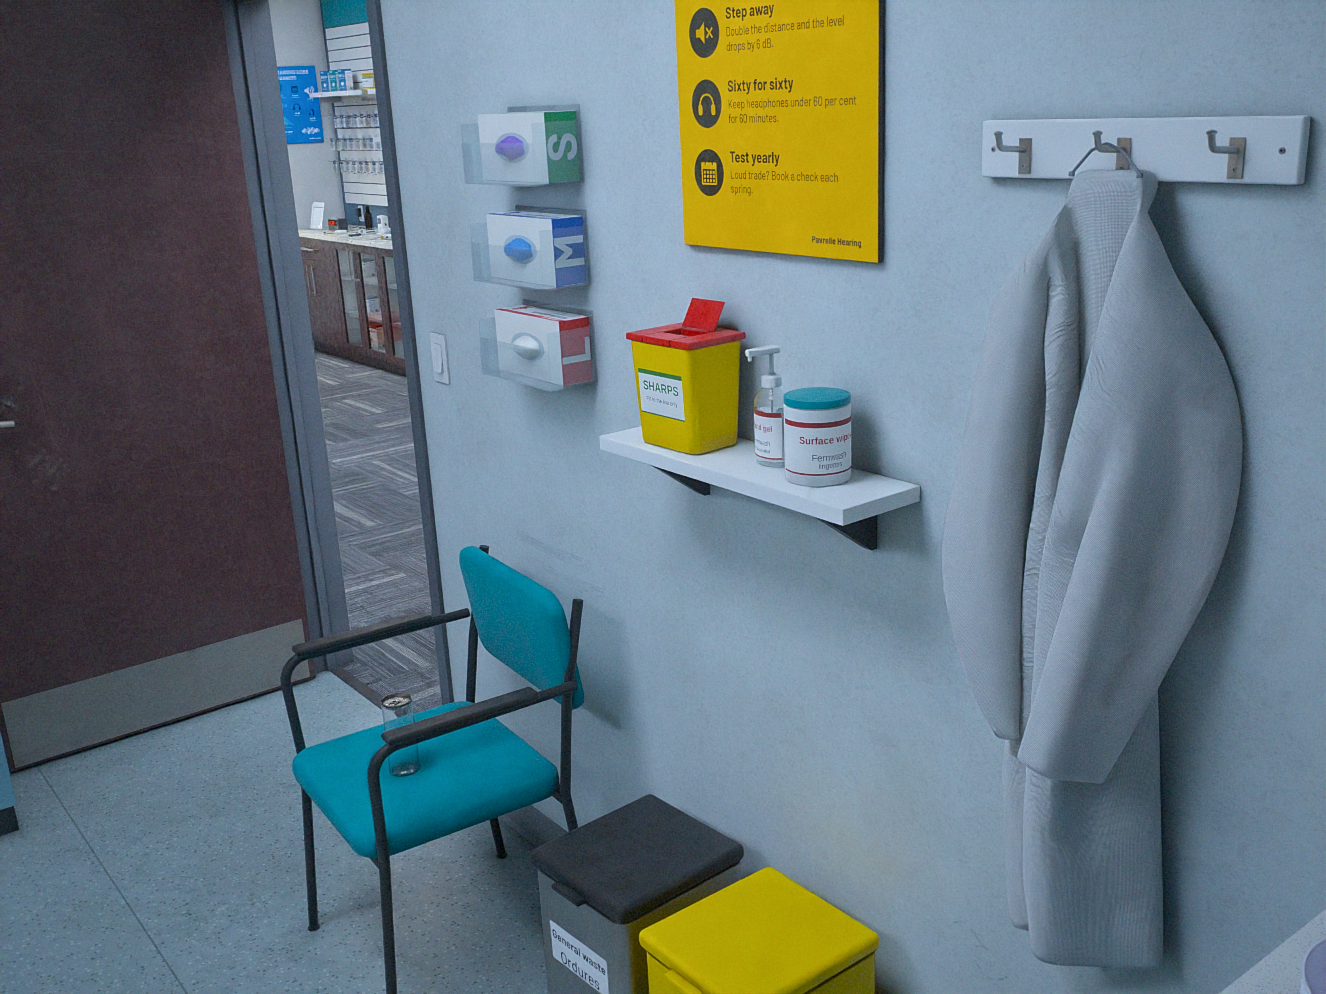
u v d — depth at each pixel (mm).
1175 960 1739
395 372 8885
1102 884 1697
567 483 2716
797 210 1977
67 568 3637
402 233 3049
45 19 3316
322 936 2887
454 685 3393
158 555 3785
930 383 1859
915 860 2110
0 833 3355
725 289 2173
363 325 8951
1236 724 1588
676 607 2496
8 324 3414
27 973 2809
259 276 3793
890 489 1904
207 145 3625
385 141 3001
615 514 2595
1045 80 1601
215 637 3944
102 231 3506
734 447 2167
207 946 2871
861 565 2057
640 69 2223
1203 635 1597
